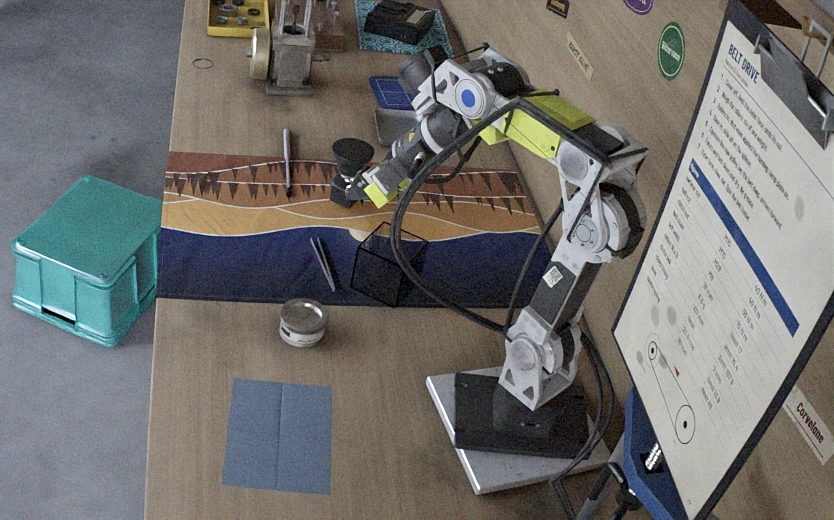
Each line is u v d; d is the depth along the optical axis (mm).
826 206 469
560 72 1493
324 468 1052
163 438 1061
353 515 996
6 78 3525
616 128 941
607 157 883
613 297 1240
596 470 1078
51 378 2264
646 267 703
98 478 2017
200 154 1590
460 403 1134
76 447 2086
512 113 970
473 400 1140
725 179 591
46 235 2421
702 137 627
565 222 959
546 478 1056
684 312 634
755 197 550
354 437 1100
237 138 1648
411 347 1248
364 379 1187
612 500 1035
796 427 768
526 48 1663
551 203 1505
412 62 1091
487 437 1087
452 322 1300
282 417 1115
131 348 2401
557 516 1012
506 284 1384
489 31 1891
